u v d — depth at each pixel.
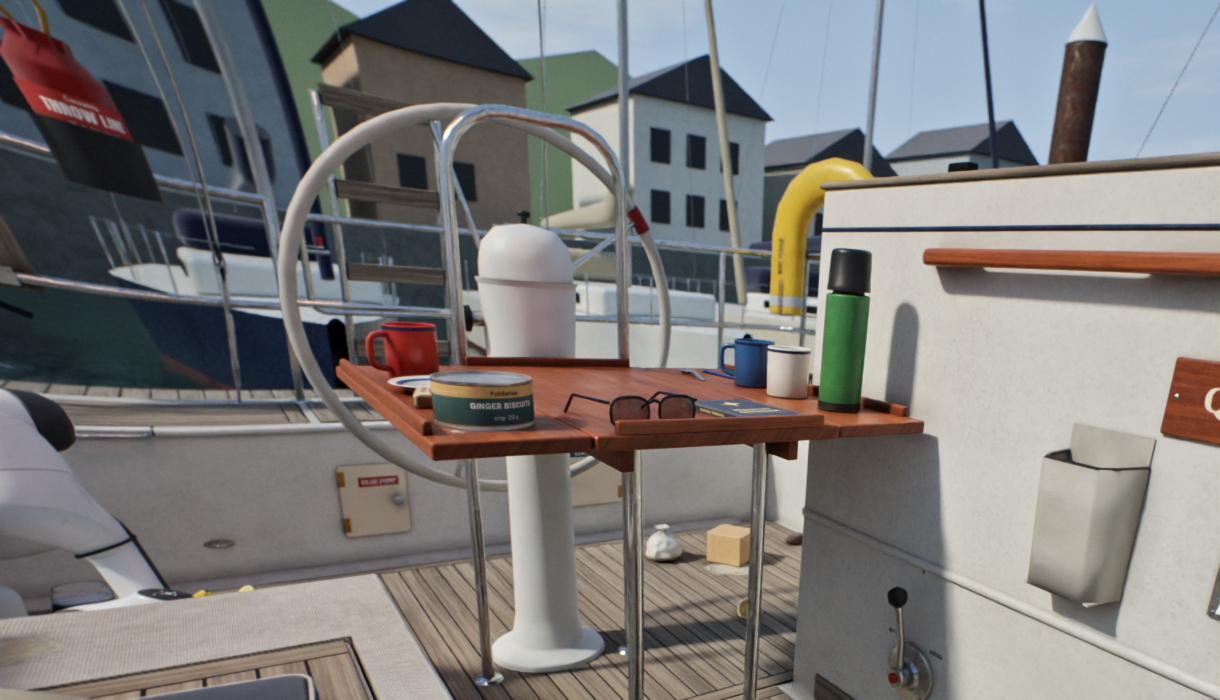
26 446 1.297
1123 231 1.067
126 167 2.158
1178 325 1.028
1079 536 1.105
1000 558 1.324
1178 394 1.034
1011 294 1.227
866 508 1.585
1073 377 1.162
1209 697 1.073
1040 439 1.224
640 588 1.229
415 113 1.661
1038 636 1.287
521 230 1.628
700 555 2.784
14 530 1.295
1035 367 1.212
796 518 3.175
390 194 2.640
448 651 1.975
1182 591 1.080
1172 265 0.969
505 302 1.645
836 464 1.641
